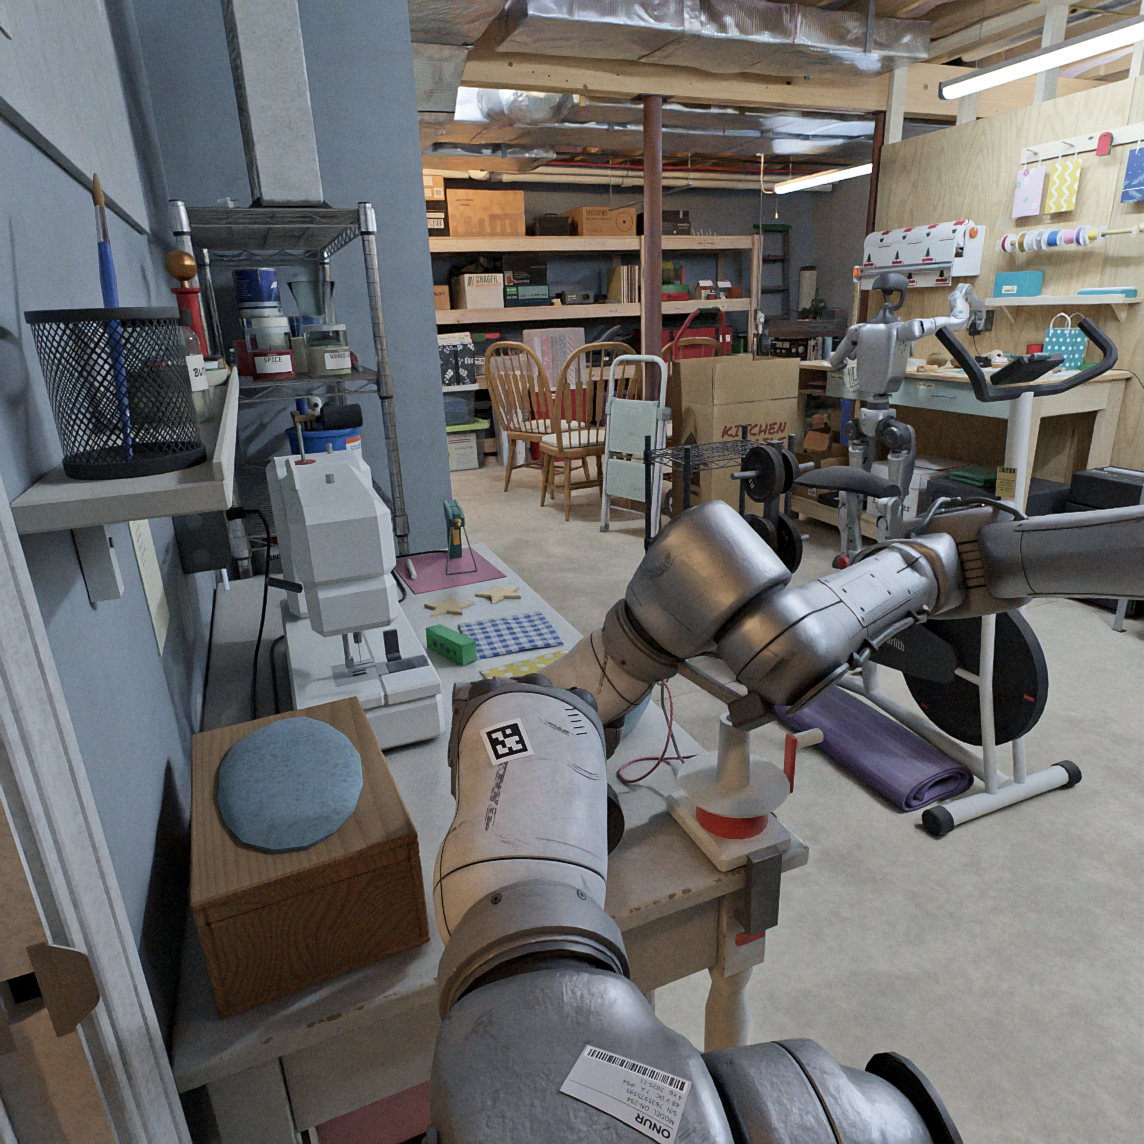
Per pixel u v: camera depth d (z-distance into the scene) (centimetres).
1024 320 348.3
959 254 374.1
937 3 336.4
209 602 133.7
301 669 91.8
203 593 126.7
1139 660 261.6
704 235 753.1
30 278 53.0
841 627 48.1
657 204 370.4
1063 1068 126.0
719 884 67.3
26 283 51.7
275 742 69.3
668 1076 19.8
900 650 205.8
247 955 54.9
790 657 45.0
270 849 56.6
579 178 646.3
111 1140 40.7
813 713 221.1
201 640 113.5
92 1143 40.3
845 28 324.7
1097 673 254.0
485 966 23.8
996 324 361.6
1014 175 341.9
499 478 582.4
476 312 628.3
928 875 168.9
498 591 136.0
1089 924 154.2
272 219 147.8
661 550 48.3
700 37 302.1
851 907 160.9
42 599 43.9
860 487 213.3
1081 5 334.6
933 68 406.5
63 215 67.3
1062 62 270.5
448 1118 19.1
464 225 607.8
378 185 224.9
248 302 197.1
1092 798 192.1
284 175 139.7
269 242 197.0
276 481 99.7
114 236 95.1
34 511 40.8
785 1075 20.6
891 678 256.0
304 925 56.2
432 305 240.5
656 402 389.7
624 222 657.9
